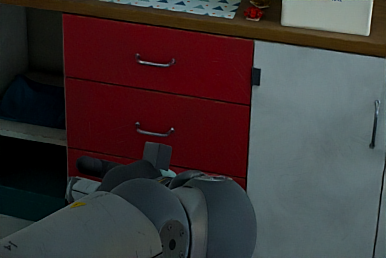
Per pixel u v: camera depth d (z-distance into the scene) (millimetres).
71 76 2438
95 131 2487
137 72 2381
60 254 518
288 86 2286
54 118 2651
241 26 2253
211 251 635
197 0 2394
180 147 2437
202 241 621
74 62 2419
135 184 602
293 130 2330
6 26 2751
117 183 750
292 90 2287
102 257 537
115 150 2494
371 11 2198
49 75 2943
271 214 2445
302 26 2247
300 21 2244
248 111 2342
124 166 770
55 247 519
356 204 2367
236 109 2349
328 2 2209
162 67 2313
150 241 571
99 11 2338
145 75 2379
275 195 2419
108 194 579
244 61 2290
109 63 2392
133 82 2396
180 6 2349
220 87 2336
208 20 2271
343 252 2434
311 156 2346
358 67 2218
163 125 2424
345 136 2299
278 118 2328
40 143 2969
